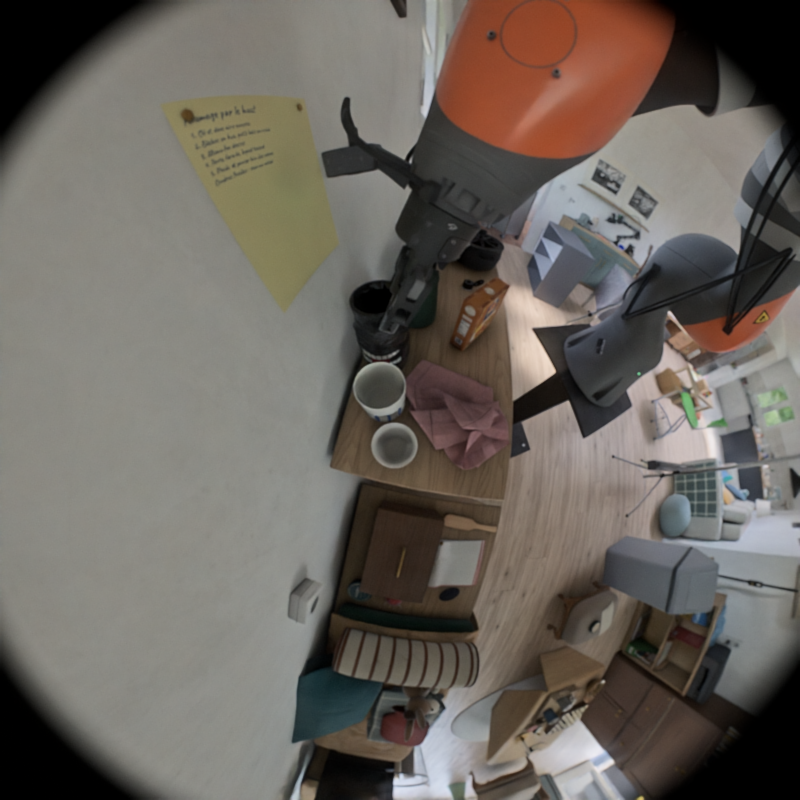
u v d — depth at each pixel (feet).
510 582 2.564
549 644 1.629
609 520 2.702
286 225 0.375
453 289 1.553
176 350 0.221
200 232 0.170
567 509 2.999
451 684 0.579
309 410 0.846
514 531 2.977
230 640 0.216
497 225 6.543
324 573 1.268
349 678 0.717
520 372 4.161
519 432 3.636
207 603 0.213
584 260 3.076
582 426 1.093
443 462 1.066
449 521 1.870
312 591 0.777
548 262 4.901
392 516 1.590
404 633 1.193
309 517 0.961
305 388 0.778
